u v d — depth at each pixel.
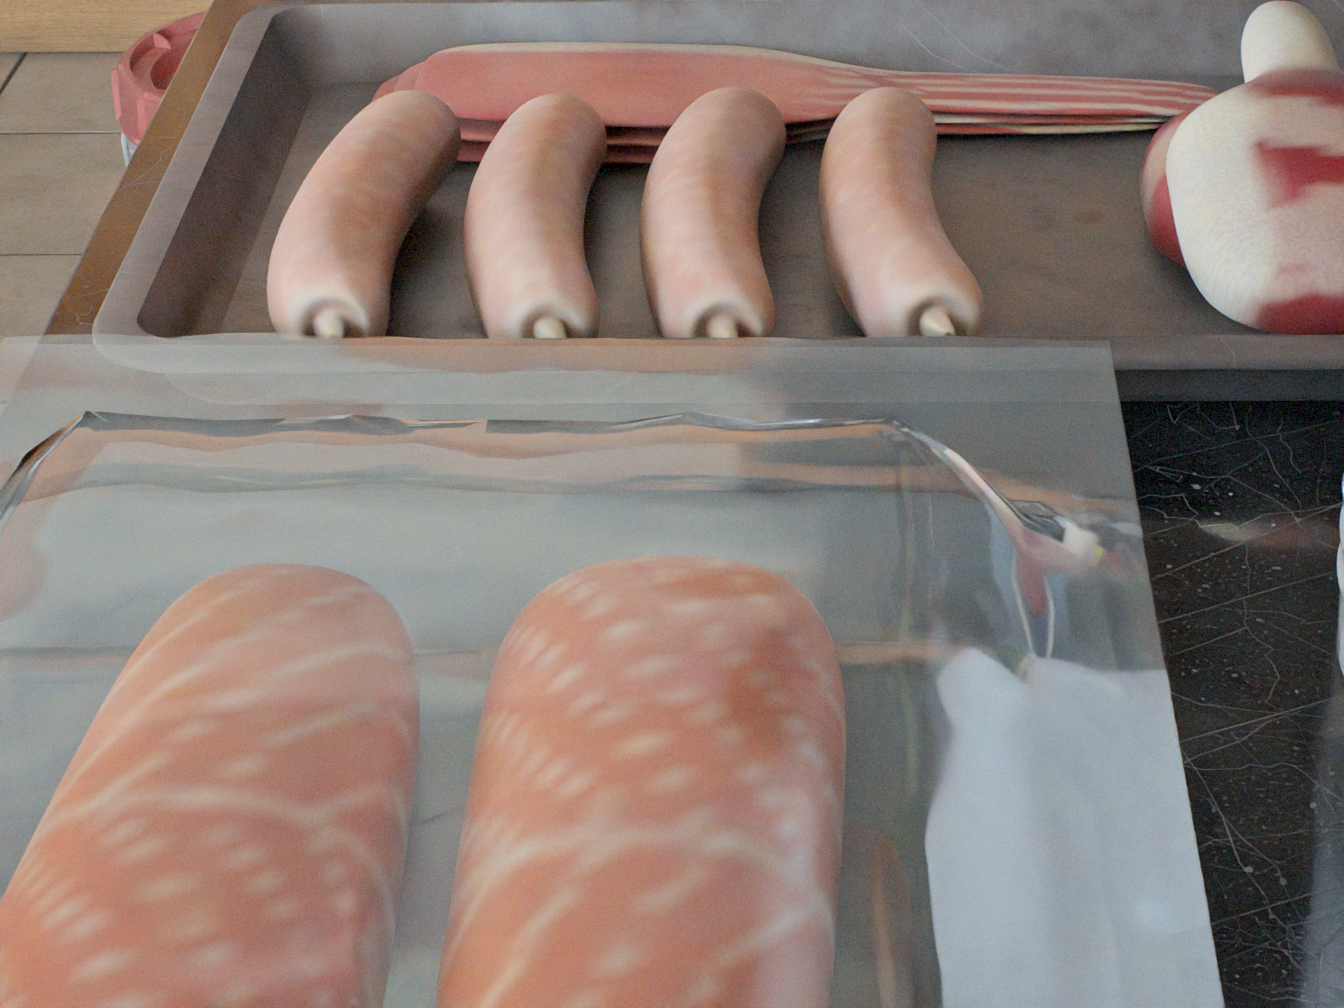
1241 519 0.575
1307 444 0.601
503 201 0.646
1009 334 0.646
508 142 0.677
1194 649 0.533
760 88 0.745
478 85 0.745
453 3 0.789
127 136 2.721
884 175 0.654
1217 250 0.611
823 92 0.745
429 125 0.697
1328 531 0.570
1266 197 0.614
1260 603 0.547
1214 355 0.596
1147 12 0.784
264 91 0.755
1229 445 0.602
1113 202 0.709
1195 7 0.783
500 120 0.727
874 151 0.667
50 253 3.080
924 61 0.786
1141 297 0.661
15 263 3.057
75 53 3.603
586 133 0.695
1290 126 0.631
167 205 0.672
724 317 0.616
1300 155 0.623
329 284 0.615
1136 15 0.784
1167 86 0.757
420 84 0.748
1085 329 0.648
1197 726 0.511
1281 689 0.521
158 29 2.822
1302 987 0.448
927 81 0.756
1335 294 0.603
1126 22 0.784
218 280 0.673
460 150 0.732
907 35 0.786
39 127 3.390
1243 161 0.624
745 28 0.787
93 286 0.680
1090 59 0.785
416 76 0.766
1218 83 0.776
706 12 0.787
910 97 0.701
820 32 0.787
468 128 0.732
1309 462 0.595
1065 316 0.653
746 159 0.674
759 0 0.787
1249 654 0.531
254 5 0.847
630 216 0.706
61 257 3.068
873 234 0.628
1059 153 0.736
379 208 0.654
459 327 0.654
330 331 0.612
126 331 0.614
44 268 3.044
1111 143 0.741
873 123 0.682
